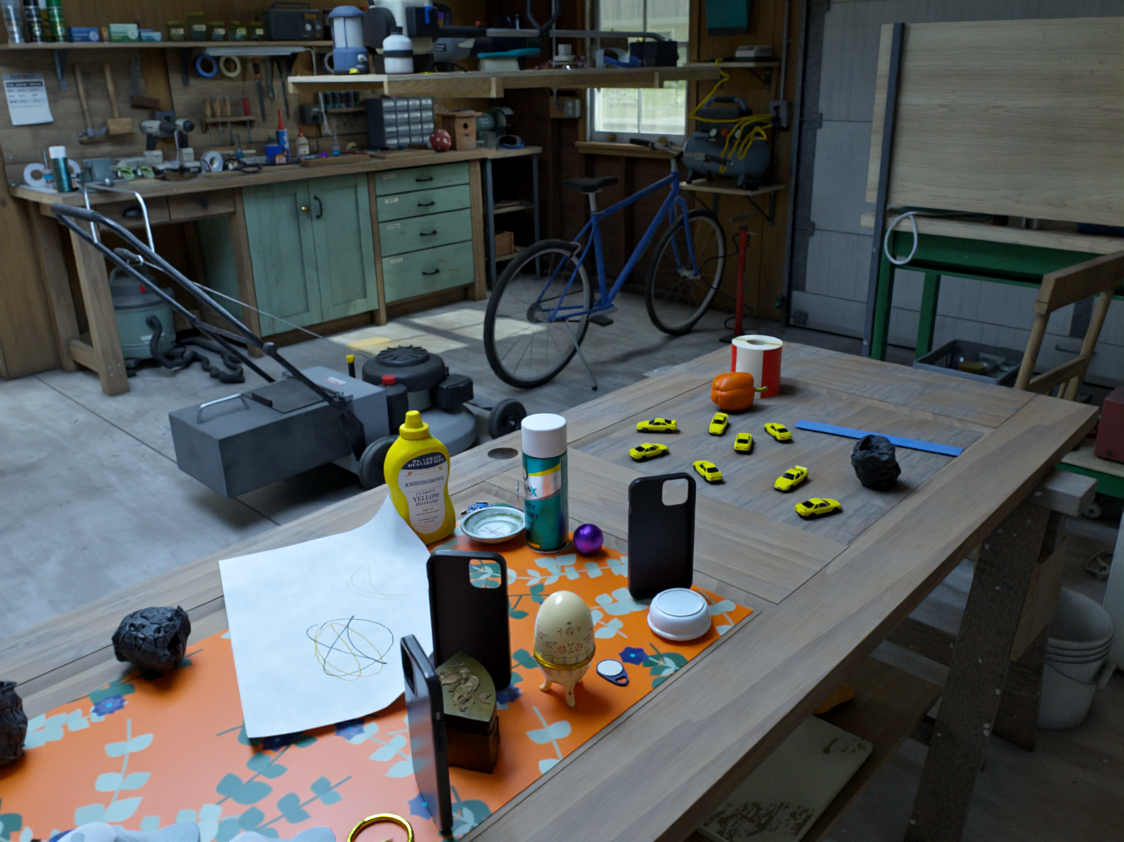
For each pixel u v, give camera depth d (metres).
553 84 3.208
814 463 1.525
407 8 2.807
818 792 1.434
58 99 4.182
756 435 1.644
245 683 1.004
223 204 4.244
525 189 6.213
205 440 2.751
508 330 4.942
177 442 2.913
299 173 4.405
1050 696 1.913
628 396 1.818
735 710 0.936
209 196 4.186
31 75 4.078
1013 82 2.449
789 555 1.226
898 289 4.437
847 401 1.796
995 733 1.927
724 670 0.998
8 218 4.155
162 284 4.753
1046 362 4.052
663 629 1.060
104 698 0.984
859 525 1.321
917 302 4.389
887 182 2.750
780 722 0.922
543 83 3.172
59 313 4.300
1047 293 1.967
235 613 1.132
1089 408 1.708
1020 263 2.618
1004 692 1.849
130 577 2.605
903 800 1.767
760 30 4.620
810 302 4.789
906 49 2.619
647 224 5.574
